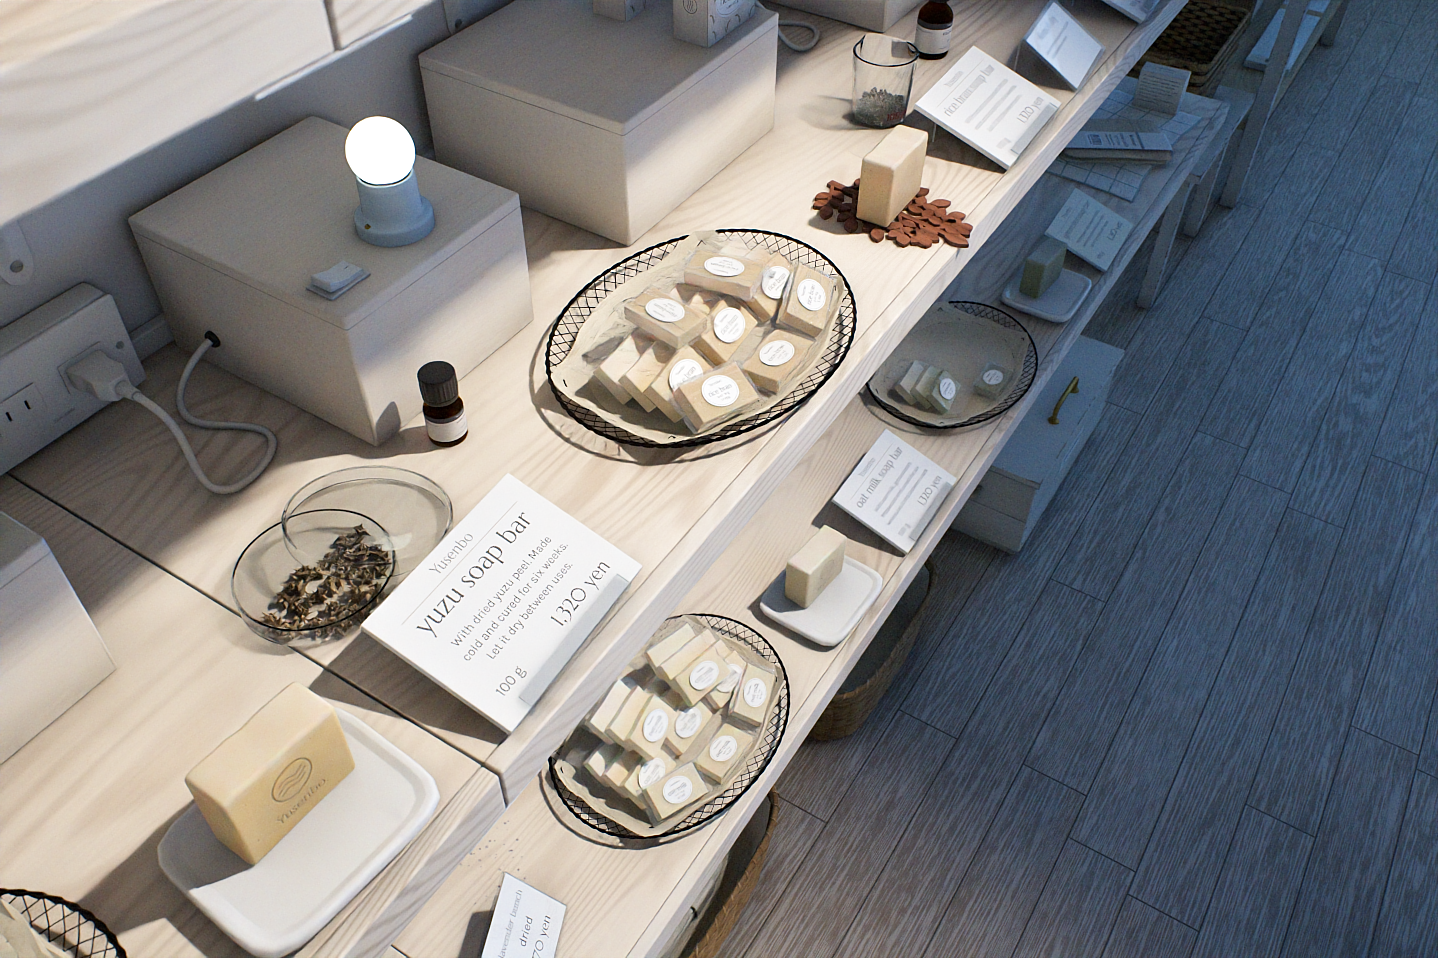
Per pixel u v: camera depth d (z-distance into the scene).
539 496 0.695
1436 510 2.291
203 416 0.787
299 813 0.564
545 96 0.881
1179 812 1.834
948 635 2.070
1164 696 1.984
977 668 2.021
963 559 2.193
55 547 0.706
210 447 0.767
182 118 0.301
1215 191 3.087
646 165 0.901
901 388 1.405
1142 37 1.202
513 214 0.791
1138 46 1.202
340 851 0.559
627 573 0.683
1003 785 1.865
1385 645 2.063
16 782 0.597
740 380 0.784
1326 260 2.873
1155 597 2.133
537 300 0.879
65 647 0.607
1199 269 2.842
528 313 0.851
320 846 0.561
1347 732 1.938
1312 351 2.628
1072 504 2.294
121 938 0.541
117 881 0.560
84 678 0.625
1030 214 1.713
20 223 0.720
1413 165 3.186
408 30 0.927
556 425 0.784
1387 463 2.381
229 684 0.639
